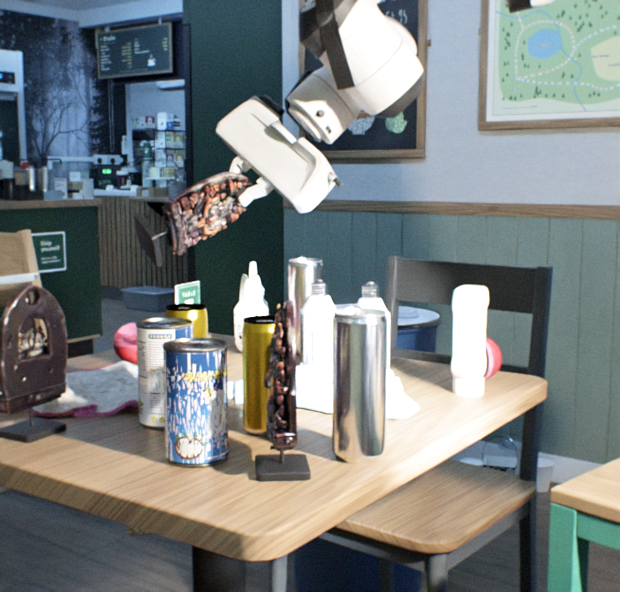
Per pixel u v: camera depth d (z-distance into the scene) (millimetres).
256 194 1213
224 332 4060
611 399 2865
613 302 2829
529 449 1713
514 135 2966
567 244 2895
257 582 2282
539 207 2935
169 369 901
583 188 2847
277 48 3696
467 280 1811
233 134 1245
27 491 908
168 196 6485
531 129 2928
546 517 2707
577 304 2897
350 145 3344
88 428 1048
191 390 894
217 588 1214
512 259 3016
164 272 6943
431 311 2222
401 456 942
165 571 2345
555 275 2931
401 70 1107
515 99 2934
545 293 1696
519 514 1695
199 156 4029
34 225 4711
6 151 7449
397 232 3275
